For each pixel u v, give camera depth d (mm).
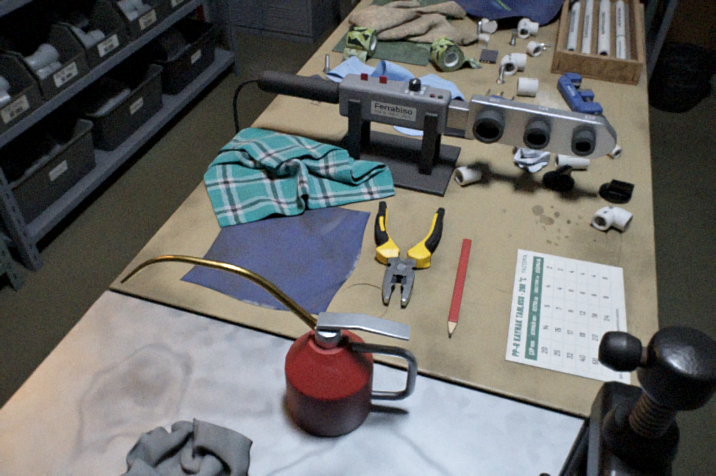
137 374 705
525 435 658
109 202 2279
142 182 2375
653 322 781
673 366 341
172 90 2618
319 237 886
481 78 1265
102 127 2228
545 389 702
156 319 766
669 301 1969
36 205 2000
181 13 2459
